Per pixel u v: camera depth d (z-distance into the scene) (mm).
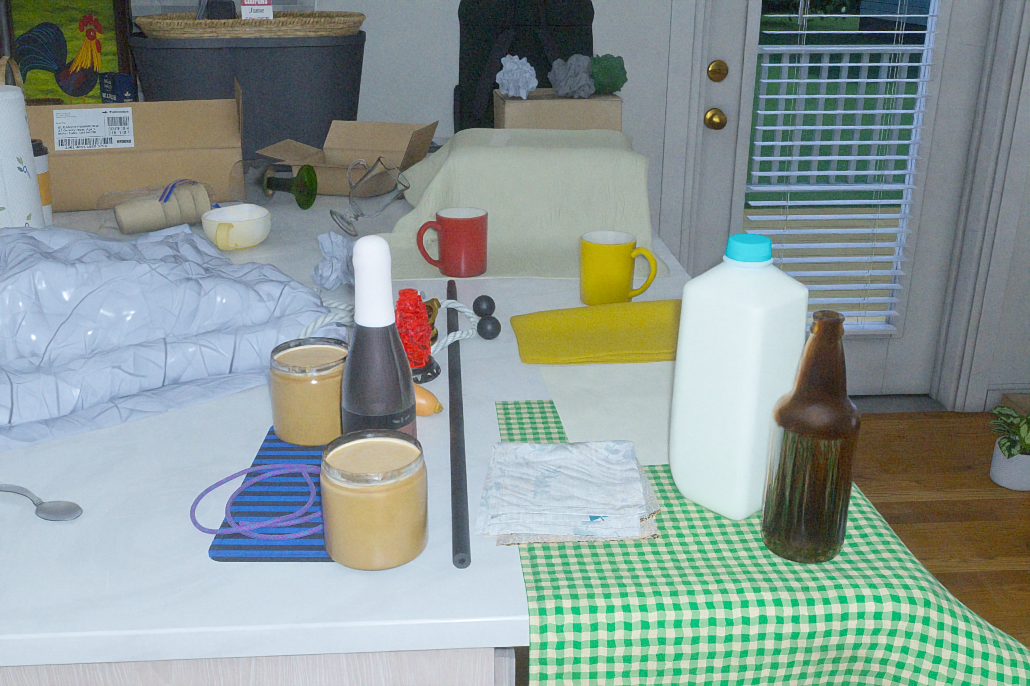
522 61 2223
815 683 857
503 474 1015
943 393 3388
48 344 1218
